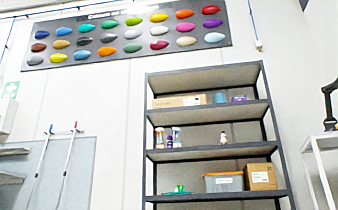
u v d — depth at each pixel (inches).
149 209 92.82
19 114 121.80
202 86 107.77
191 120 100.67
